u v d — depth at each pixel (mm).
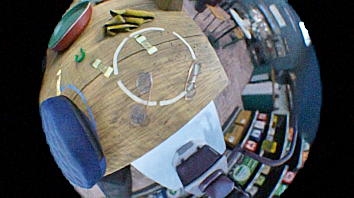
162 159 280
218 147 435
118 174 405
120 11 66
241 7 1472
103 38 84
